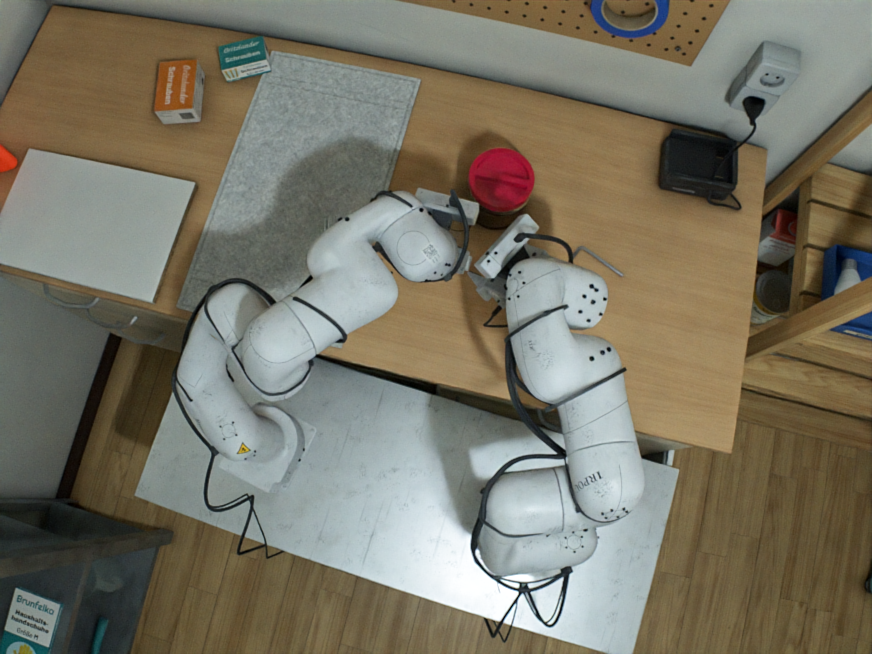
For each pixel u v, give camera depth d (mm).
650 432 1080
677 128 1213
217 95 1233
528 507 743
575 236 1161
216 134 1212
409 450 1222
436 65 1254
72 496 1909
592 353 710
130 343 2020
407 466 1215
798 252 1166
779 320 1495
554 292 723
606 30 955
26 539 1401
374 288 782
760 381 1461
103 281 1129
